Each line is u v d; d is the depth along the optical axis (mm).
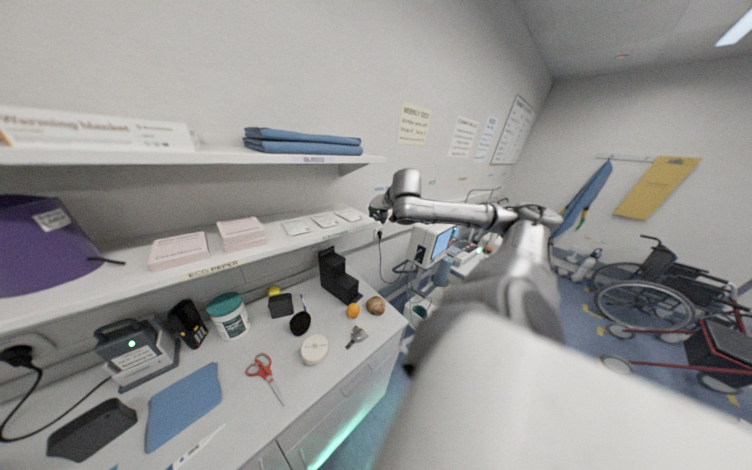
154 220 562
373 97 861
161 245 475
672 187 1952
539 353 116
